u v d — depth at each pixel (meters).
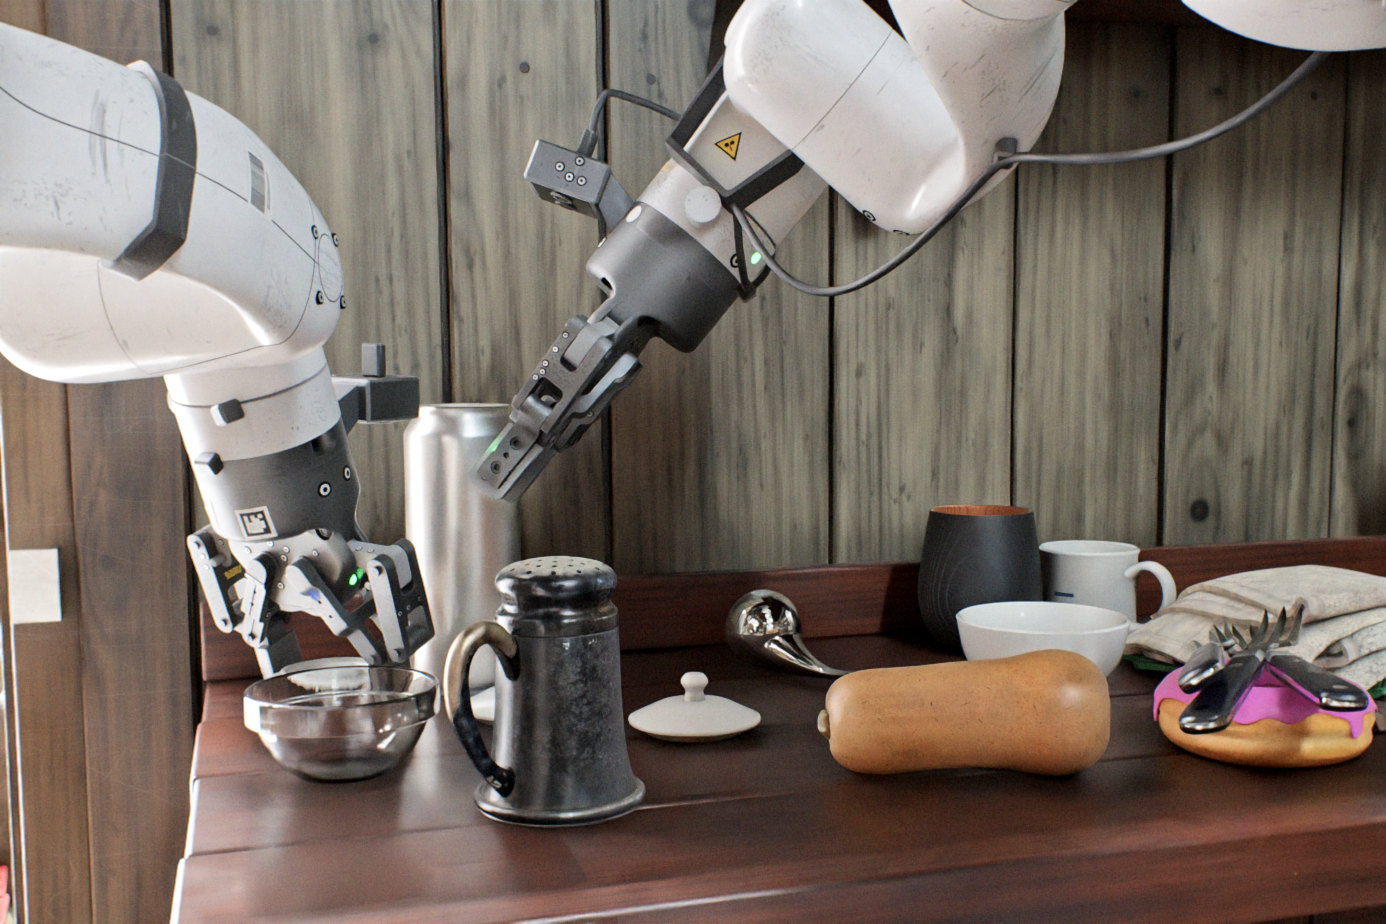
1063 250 1.112
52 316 0.600
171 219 0.517
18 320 0.603
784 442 1.058
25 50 0.500
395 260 0.965
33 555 0.896
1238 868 0.615
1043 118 0.651
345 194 0.951
